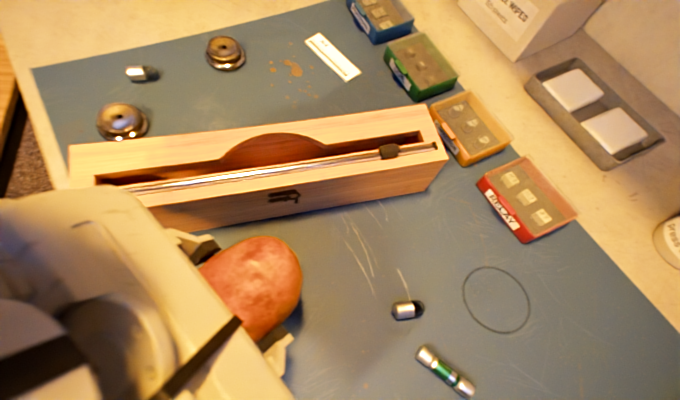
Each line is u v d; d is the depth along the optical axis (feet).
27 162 4.504
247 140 1.173
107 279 0.627
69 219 0.664
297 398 1.083
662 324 1.283
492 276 1.295
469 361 1.171
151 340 0.560
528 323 1.239
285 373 1.106
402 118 1.260
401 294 1.236
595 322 1.263
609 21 1.775
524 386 1.159
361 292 1.226
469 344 1.192
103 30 1.595
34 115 1.399
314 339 1.152
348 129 1.221
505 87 1.682
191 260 0.916
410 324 1.198
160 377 0.559
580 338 1.236
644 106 1.693
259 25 1.695
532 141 1.568
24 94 1.431
